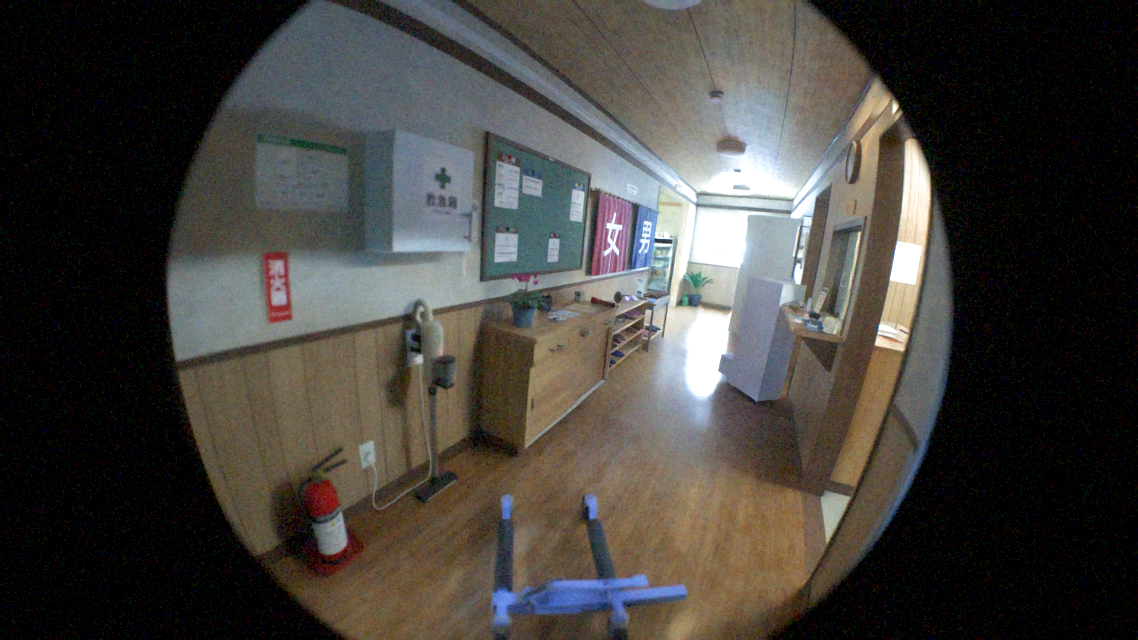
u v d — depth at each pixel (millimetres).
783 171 4198
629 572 1324
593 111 2690
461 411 1990
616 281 3835
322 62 1019
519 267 2205
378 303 1416
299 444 1201
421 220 1309
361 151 1224
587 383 2713
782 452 2222
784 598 1159
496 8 1492
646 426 2483
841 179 2324
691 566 1356
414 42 1294
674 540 1497
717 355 4199
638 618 1124
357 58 1119
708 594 1219
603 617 1126
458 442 2003
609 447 2201
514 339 1899
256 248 986
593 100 2621
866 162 1689
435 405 1600
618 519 1614
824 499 1749
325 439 1293
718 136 3189
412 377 1639
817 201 3425
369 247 1299
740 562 1368
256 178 939
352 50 1094
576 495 1760
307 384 1204
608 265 3380
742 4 1243
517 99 1907
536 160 2153
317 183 1109
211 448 916
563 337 2112
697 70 1940
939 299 769
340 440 1353
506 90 1817
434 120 1473
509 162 1939
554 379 2160
